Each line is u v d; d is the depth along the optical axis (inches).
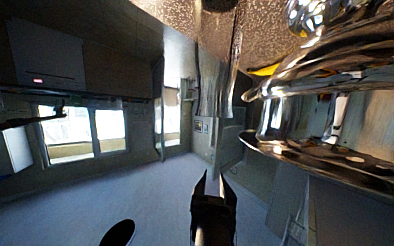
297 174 25.68
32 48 43.22
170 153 125.13
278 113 5.34
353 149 3.28
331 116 3.61
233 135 60.15
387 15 3.09
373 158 3.02
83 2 34.76
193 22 7.51
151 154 109.53
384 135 2.94
